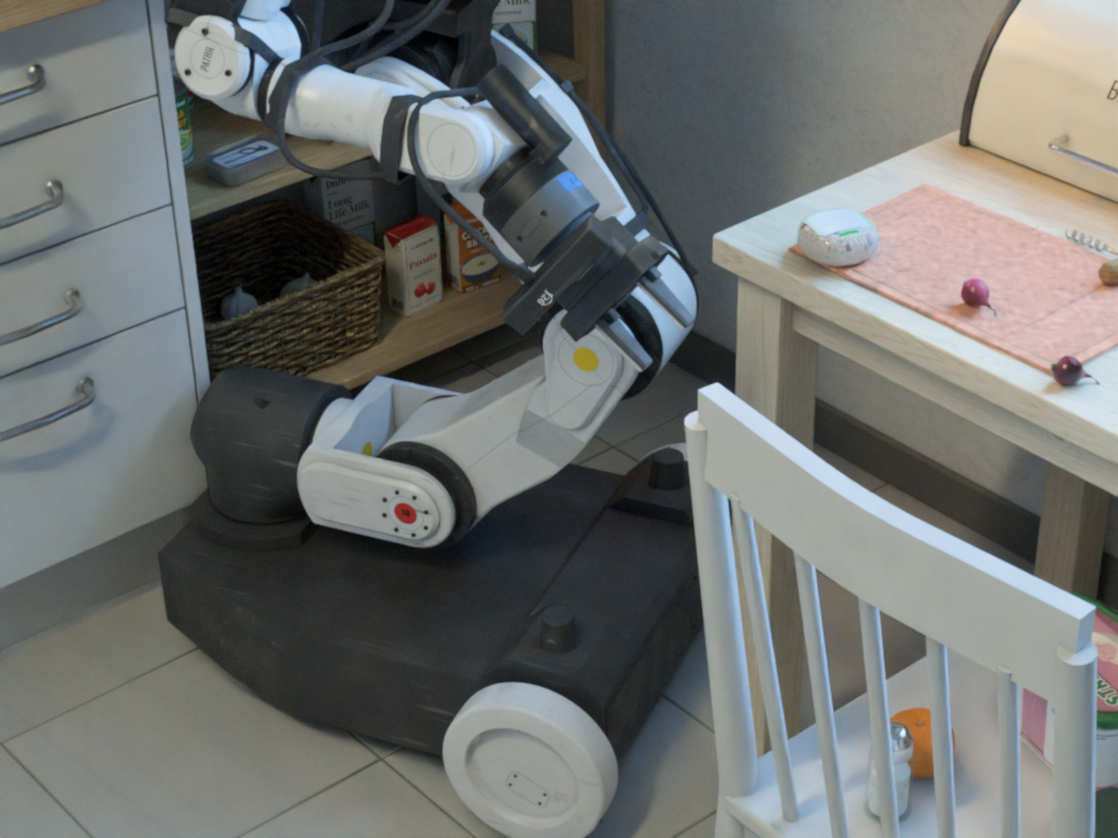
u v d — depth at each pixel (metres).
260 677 2.668
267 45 2.067
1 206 2.480
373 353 3.225
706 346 3.330
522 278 1.959
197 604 2.704
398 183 2.014
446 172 1.993
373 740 2.672
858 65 2.880
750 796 1.902
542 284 1.948
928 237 2.152
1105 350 1.965
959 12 2.710
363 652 2.548
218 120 3.089
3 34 2.395
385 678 2.556
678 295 2.416
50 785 2.616
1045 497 2.764
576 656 2.461
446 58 2.322
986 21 2.682
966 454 2.991
